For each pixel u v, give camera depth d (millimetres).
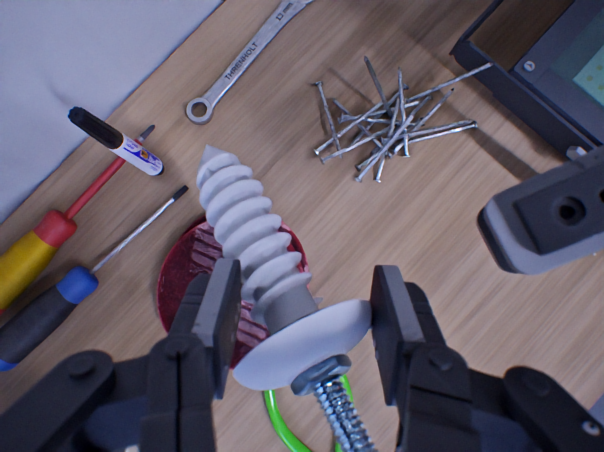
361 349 366
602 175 96
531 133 384
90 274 365
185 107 393
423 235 376
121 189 386
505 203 108
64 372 88
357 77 393
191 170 387
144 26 355
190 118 383
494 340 364
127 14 331
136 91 396
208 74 396
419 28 397
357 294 371
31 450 73
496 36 394
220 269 127
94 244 381
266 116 391
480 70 346
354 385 363
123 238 381
